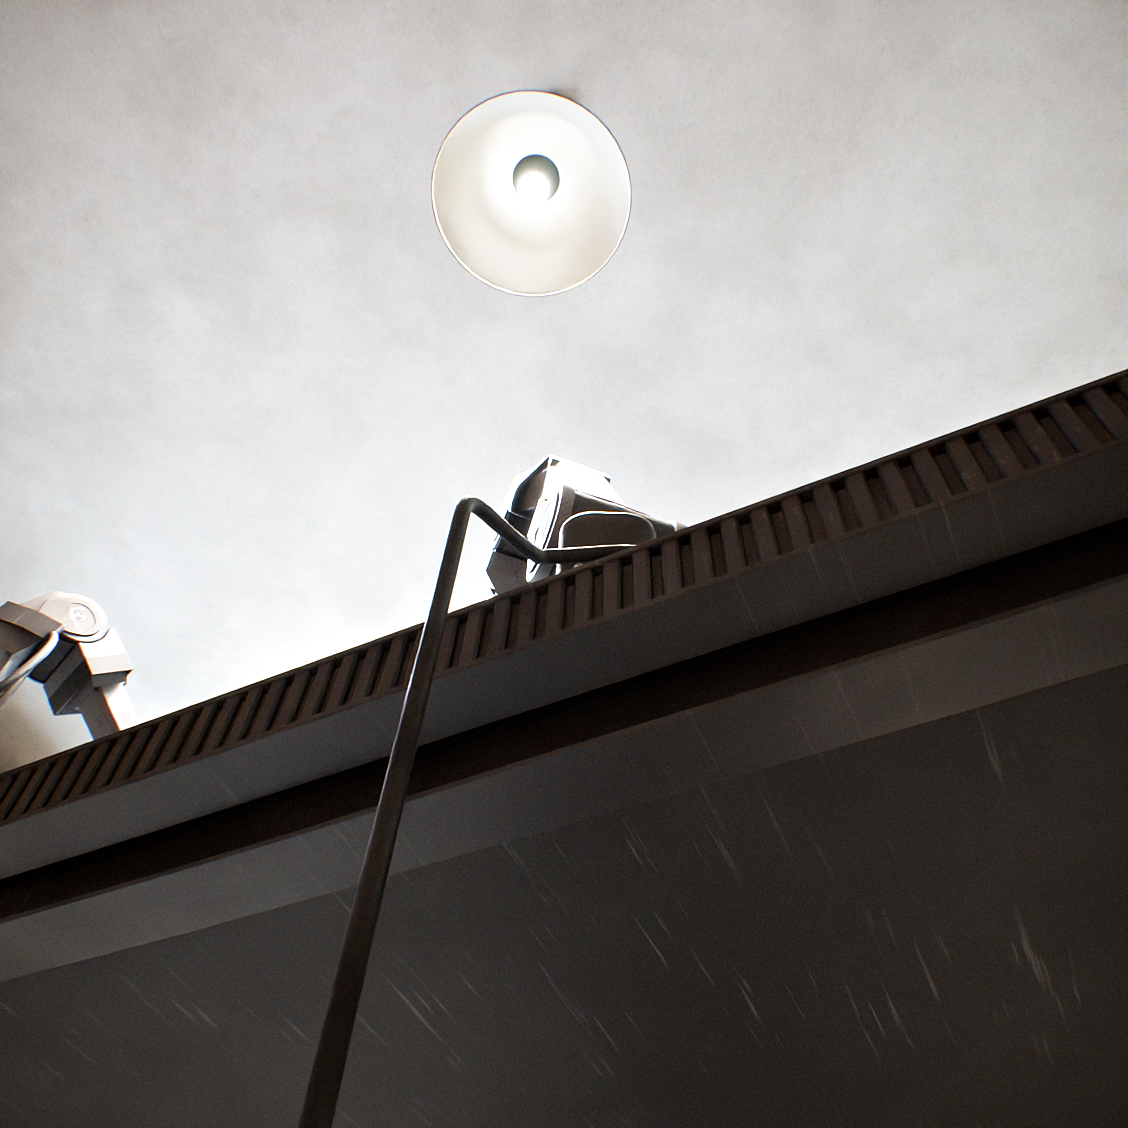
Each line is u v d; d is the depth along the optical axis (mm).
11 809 483
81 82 2236
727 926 521
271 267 2454
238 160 2319
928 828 475
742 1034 573
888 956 529
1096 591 351
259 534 2879
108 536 2906
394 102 2238
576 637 392
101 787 455
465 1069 605
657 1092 610
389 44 2173
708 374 2555
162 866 460
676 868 498
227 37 2176
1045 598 356
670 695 401
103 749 485
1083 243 2335
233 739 439
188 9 2147
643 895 511
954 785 460
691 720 392
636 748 401
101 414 2692
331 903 525
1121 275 2371
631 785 412
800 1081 598
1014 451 362
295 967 557
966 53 2130
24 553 2952
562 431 2659
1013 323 2449
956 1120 617
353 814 431
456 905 521
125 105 2260
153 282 2487
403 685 412
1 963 502
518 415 2639
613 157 1742
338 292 2481
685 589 380
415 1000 569
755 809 474
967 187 2281
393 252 2421
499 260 1866
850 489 386
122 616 3064
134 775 452
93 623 1029
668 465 2701
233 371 2608
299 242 2418
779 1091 605
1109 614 356
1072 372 2510
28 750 3399
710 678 399
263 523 2858
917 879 495
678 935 527
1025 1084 592
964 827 474
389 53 2183
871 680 377
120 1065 624
